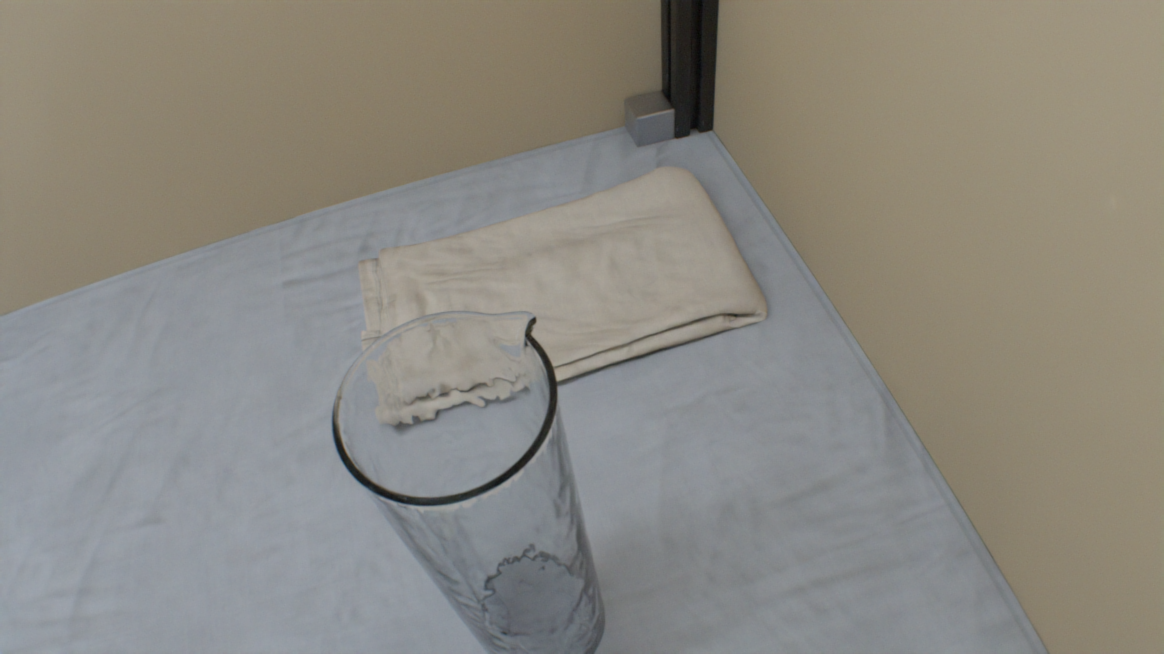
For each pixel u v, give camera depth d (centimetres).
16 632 47.2
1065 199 32.6
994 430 43.7
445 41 61.9
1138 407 31.7
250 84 58.7
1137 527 33.5
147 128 58.1
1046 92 31.6
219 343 61.9
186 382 59.7
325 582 49.1
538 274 61.2
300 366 60.0
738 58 63.1
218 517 52.3
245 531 51.6
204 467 54.8
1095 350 33.5
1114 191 29.6
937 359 47.8
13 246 61.0
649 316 59.1
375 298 63.1
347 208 70.8
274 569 49.8
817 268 61.4
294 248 68.1
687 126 72.8
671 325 57.7
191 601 48.5
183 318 63.9
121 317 64.6
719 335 59.4
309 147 65.3
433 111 66.9
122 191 61.5
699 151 72.6
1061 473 38.4
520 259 62.6
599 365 57.2
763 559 48.6
